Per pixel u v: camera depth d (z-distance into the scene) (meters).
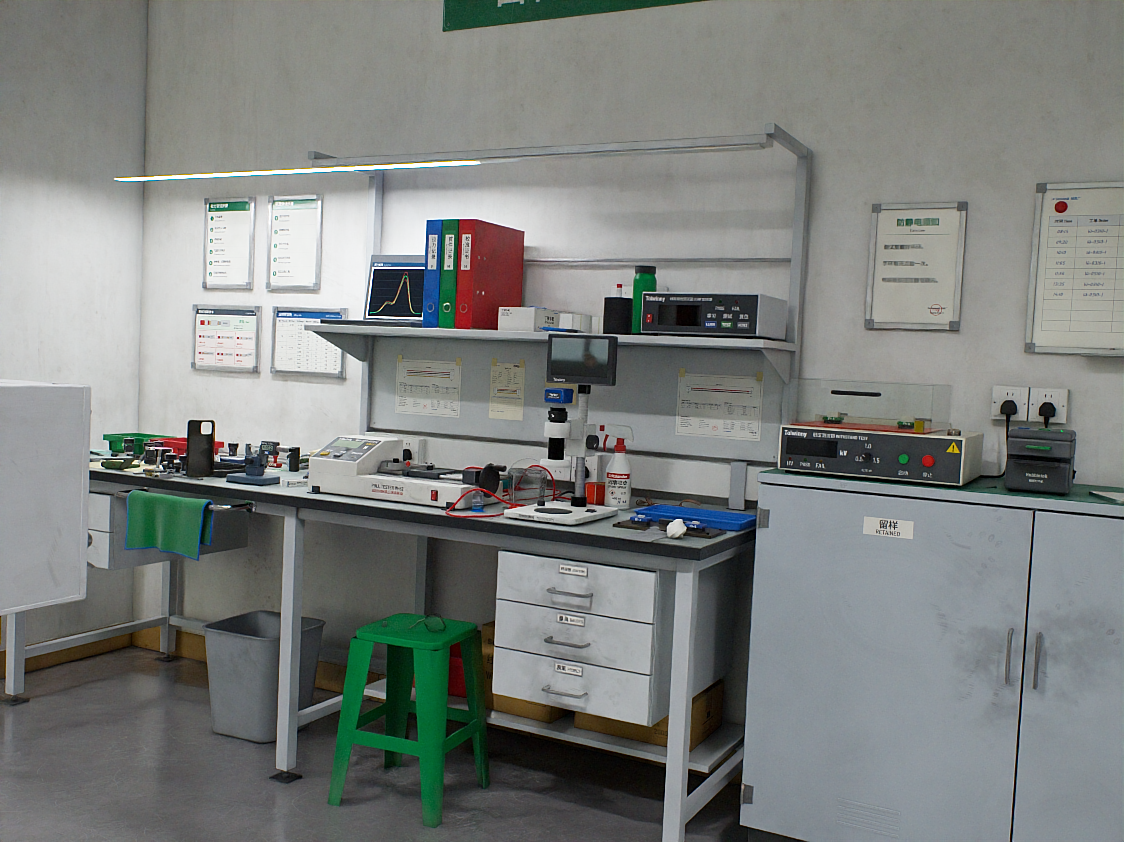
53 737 3.271
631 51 3.245
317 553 3.853
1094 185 2.671
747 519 2.750
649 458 3.185
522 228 3.433
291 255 3.860
